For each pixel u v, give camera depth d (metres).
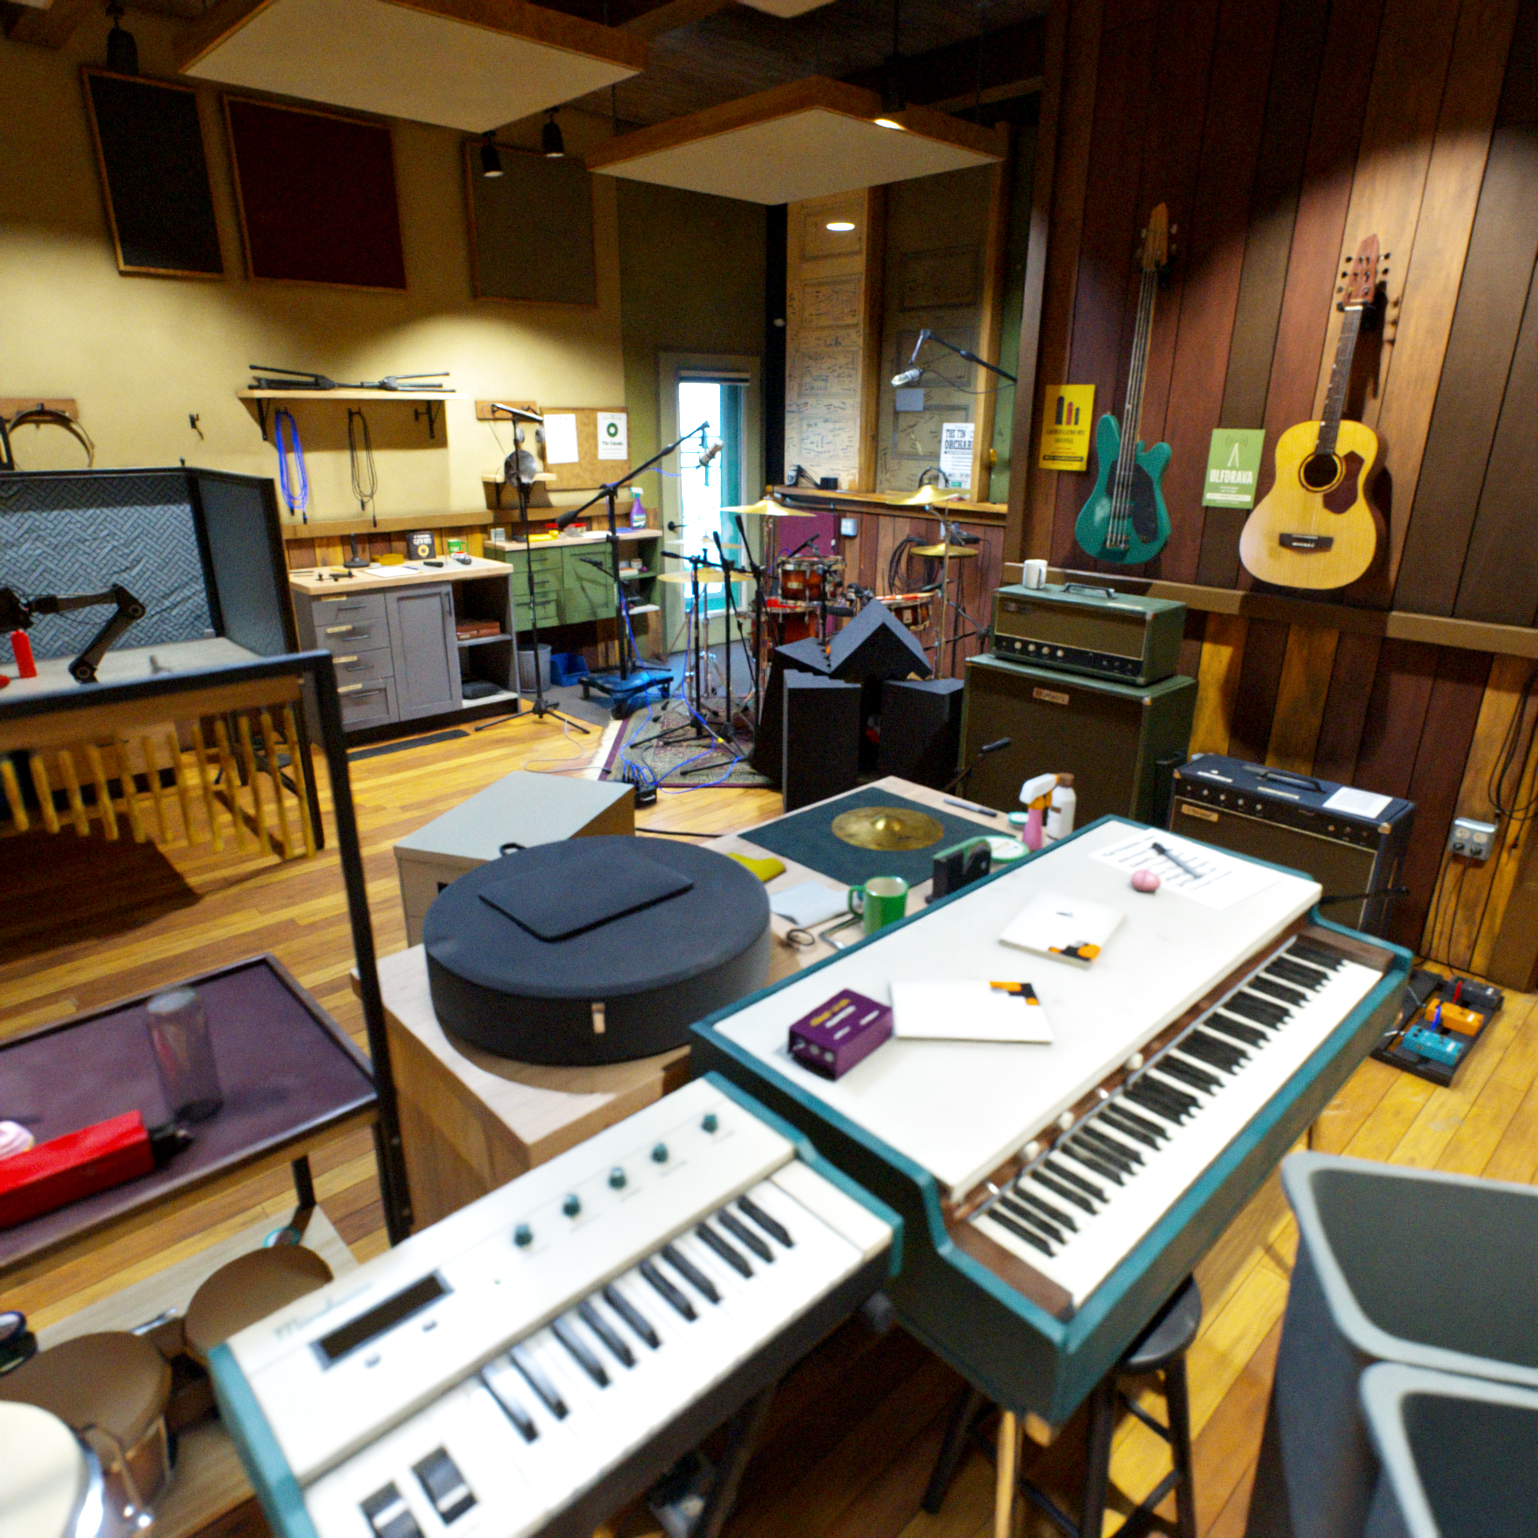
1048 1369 1.043
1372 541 2.955
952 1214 1.168
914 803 2.428
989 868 1.986
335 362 5.239
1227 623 3.504
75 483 4.015
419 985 1.660
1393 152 2.862
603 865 1.751
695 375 6.739
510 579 5.598
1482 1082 2.677
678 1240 0.993
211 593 4.411
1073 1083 1.292
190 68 3.544
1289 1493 1.110
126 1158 1.202
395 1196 1.378
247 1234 1.777
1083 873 1.879
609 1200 1.013
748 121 3.913
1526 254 2.703
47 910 3.542
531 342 5.949
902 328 6.333
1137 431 3.468
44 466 4.517
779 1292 0.933
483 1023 1.465
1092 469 3.737
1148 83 3.293
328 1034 1.493
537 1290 0.909
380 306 5.322
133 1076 1.399
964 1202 1.182
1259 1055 1.526
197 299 4.756
